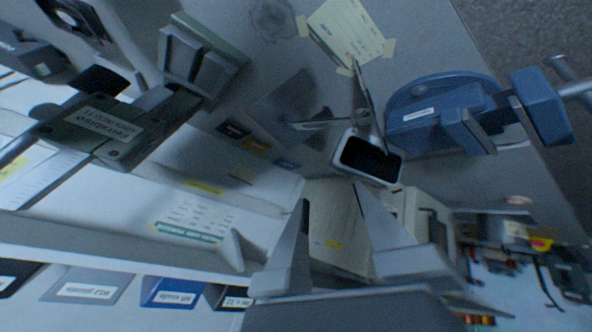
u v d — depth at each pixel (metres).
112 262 0.311
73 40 0.403
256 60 0.328
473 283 1.142
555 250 0.815
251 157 0.760
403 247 0.068
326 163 0.661
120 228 0.487
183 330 0.497
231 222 0.642
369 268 0.424
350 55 0.275
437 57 0.249
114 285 0.328
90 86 0.242
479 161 0.429
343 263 0.471
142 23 0.318
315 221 0.636
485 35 0.832
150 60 0.399
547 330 2.232
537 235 0.785
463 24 0.211
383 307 0.051
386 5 0.212
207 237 0.590
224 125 0.557
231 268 0.459
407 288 0.060
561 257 0.790
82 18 0.315
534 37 0.796
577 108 1.022
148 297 0.348
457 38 0.224
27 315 0.376
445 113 0.233
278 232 0.730
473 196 0.603
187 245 0.556
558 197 0.482
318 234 0.592
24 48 0.396
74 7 0.298
